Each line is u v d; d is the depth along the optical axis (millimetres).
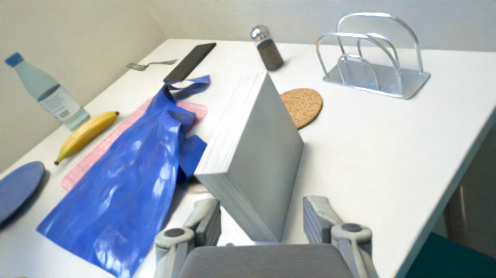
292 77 584
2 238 626
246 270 59
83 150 747
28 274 513
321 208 160
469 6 406
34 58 871
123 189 553
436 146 360
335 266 60
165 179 481
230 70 709
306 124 473
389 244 309
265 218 336
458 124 368
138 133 652
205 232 142
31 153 875
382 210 335
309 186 397
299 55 628
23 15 836
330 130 449
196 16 861
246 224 350
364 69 505
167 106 696
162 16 994
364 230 132
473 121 363
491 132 519
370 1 492
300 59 616
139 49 1041
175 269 108
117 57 1004
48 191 680
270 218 345
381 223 326
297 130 437
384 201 341
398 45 515
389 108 431
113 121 762
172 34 1040
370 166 379
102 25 957
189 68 791
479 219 698
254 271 59
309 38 638
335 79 518
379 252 307
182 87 754
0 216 680
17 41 840
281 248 68
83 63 948
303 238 352
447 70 434
